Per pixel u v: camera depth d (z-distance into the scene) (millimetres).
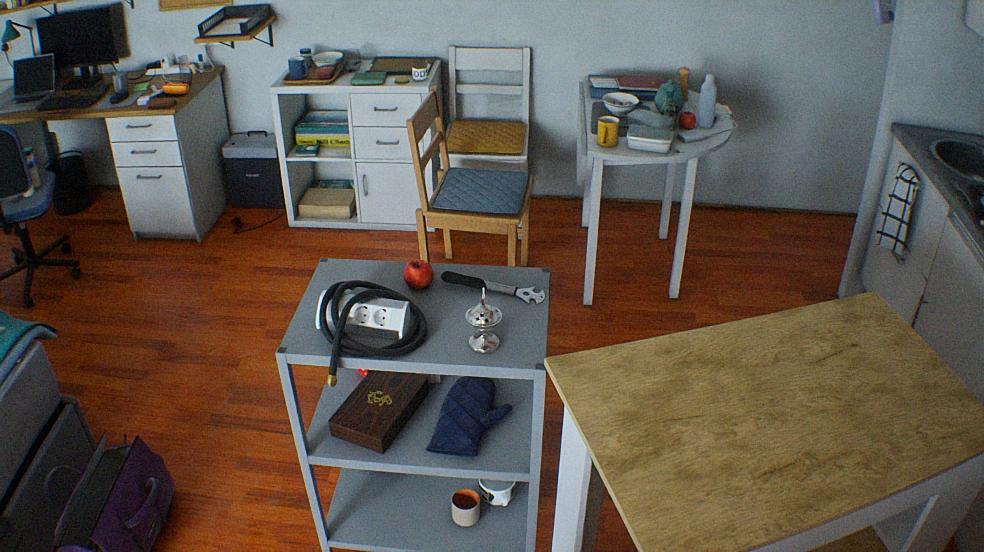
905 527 1608
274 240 3828
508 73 3798
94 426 2713
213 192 3942
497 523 2148
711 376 1603
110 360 3044
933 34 2596
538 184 4121
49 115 3466
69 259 3714
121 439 2664
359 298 1752
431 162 3666
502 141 3600
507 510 2188
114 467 2411
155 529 2237
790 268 3575
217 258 3697
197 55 3878
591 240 3168
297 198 3949
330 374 1690
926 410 1476
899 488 1305
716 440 1447
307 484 1957
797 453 1406
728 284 3470
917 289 2618
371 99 3517
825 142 3798
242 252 3739
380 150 3657
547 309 1844
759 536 1247
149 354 3082
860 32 3444
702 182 4012
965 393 1508
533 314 1829
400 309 1749
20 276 3586
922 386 1540
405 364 1695
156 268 3630
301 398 2876
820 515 1273
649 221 3945
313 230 3903
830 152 3825
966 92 2700
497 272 1976
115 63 3757
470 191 3186
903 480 1320
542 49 3712
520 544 2084
